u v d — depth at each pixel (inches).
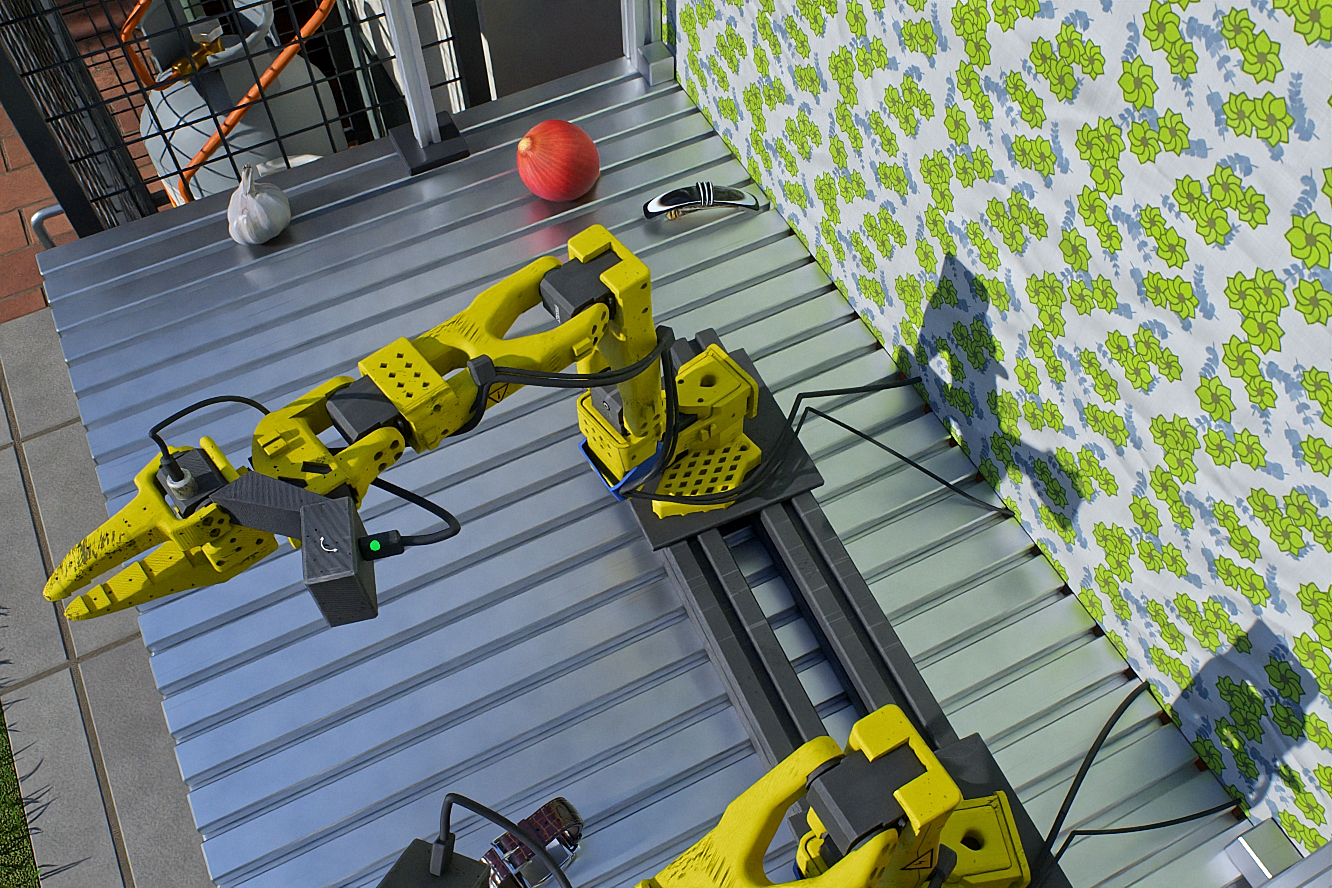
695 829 31.27
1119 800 31.47
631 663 33.82
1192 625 30.13
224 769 32.66
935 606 34.66
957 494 36.72
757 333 40.35
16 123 42.35
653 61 46.58
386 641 34.39
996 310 32.80
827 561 33.82
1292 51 20.96
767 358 39.76
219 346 40.85
